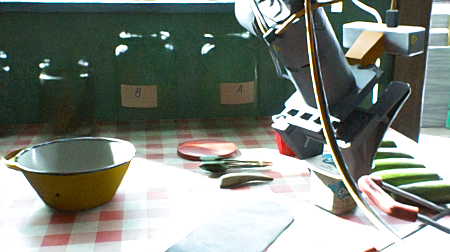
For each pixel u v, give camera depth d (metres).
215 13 1.009
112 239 0.547
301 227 0.573
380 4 1.050
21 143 0.863
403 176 0.658
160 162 0.774
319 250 0.526
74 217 0.597
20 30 0.968
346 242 0.542
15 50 0.975
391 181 0.656
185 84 1.035
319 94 0.446
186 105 1.045
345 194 0.596
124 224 0.580
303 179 0.710
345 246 0.534
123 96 0.857
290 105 0.587
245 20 0.580
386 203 0.428
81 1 0.962
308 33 0.444
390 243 0.502
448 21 4.501
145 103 0.851
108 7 0.968
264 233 0.554
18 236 0.555
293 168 0.751
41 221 0.588
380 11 1.054
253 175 0.692
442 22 4.496
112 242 0.541
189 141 0.842
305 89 0.548
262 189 0.676
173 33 1.007
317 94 0.446
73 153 0.689
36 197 0.652
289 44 0.512
